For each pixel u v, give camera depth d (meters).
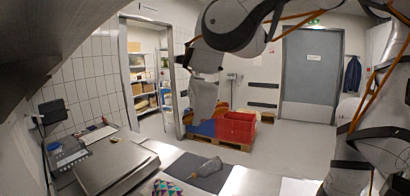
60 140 0.771
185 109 2.466
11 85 0.154
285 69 2.946
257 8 0.159
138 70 3.796
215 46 0.212
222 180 0.529
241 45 0.196
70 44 0.226
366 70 1.787
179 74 2.266
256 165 1.782
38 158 0.401
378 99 0.147
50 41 0.161
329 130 2.483
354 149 0.221
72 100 0.909
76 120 0.955
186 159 0.673
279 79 3.022
